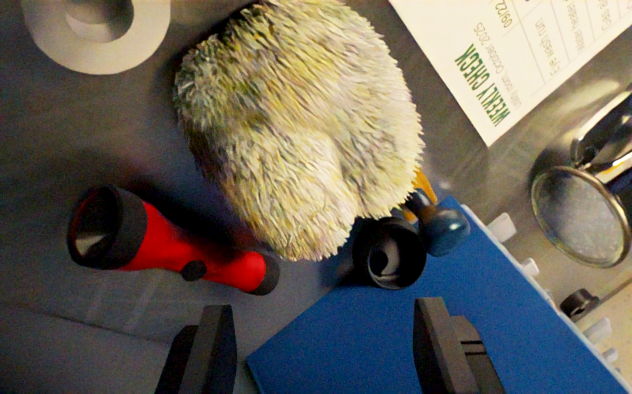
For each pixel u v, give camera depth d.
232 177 0.244
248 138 0.235
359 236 0.425
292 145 0.244
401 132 0.263
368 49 0.231
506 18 0.333
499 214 0.525
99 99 0.251
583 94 0.440
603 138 0.460
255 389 0.485
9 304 0.316
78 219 0.282
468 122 0.395
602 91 0.450
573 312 0.825
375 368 0.429
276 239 0.270
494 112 0.398
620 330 1.281
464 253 0.429
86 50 0.215
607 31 0.390
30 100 0.236
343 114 0.239
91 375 0.330
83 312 0.350
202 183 0.318
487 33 0.335
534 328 0.382
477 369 0.122
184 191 0.316
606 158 0.466
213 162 0.253
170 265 0.303
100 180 0.283
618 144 0.484
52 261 0.308
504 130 0.421
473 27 0.326
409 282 0.423
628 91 0.465
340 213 0.274
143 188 0.300
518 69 0.375
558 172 0.466
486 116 0.397
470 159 0.432
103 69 0.224
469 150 0.422
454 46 0.330
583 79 0.424
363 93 0.238
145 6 0.214
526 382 0.371
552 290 0.776
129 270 0.281
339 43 0.231
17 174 0.259
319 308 0.476
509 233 0.505
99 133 0.263
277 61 0.227
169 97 0.267
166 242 0.288
